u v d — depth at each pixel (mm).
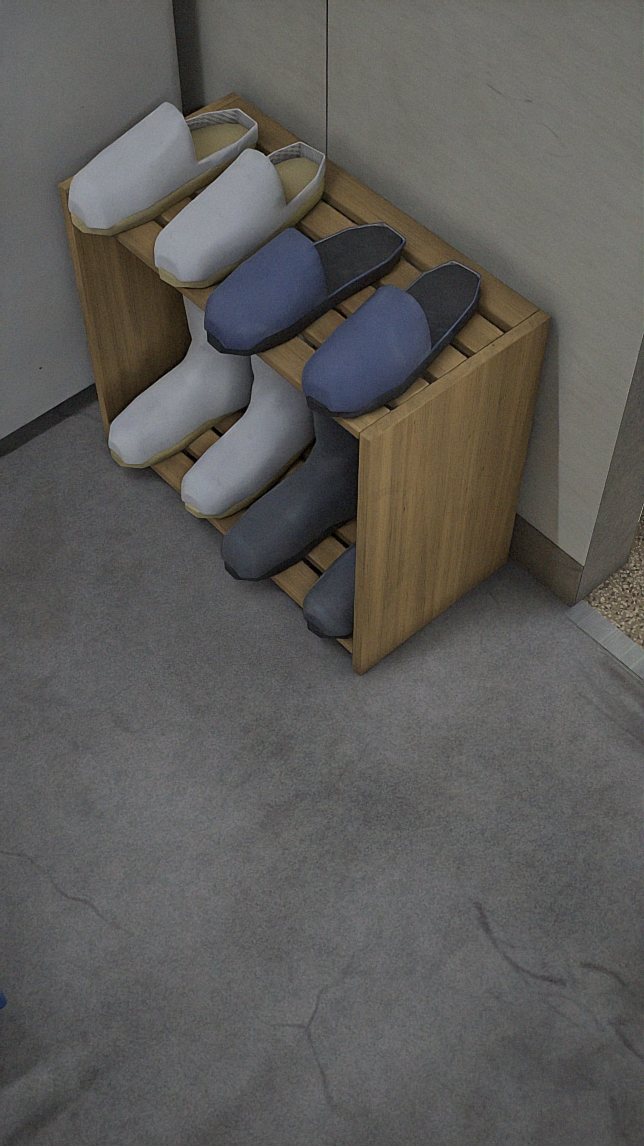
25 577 2074
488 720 1931
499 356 1657
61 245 2000
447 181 1716
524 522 2010
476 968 1725
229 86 1973
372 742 1911
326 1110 1626
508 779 1878
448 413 1658
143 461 2115
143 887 1787
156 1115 1622
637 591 2060
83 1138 1607
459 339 1663
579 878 1795
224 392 2141
